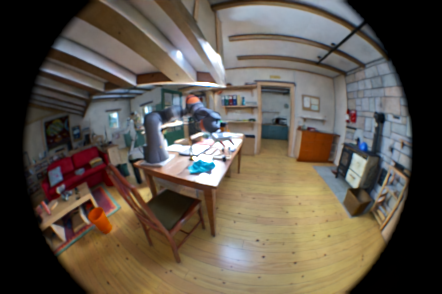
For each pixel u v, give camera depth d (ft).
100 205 3.192
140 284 0.831
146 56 2.025
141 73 3.286
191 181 2.216
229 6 1.745
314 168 6.630
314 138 7.010
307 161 7.879
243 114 9.956
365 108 2.397
